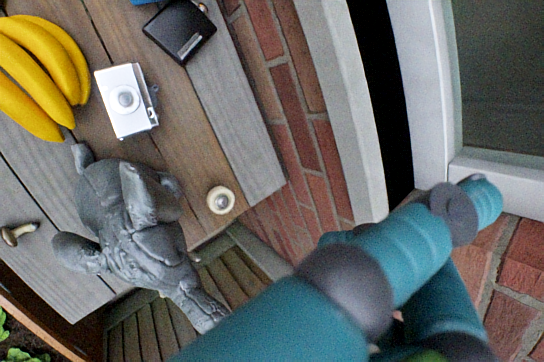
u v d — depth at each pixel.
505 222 0.269
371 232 0.052
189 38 0.380
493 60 1.110
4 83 0.223
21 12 0.260
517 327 0.251
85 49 0.321
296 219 0.711
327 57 0.267
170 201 0.311
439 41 0.254
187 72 0.419
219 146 0.481
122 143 0.385
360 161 0.317
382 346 0.088
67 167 0.345
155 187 0.317
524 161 0.265
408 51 0.287
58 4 0.283
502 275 0.244
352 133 0.302
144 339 0.961
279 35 0.357
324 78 0.289
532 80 0.994
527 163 0.259
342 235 0.100
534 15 0.841
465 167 0.306
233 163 0.505
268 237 1.107
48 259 0.351
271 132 0.555
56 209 0.347
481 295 0.285
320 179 0.491
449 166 0.325
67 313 0.381
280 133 0.524
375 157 0.321
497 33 1.022
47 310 0.717
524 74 1.014
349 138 0.311
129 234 0.244
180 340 0.910
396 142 0.342
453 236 0.050
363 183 0.335
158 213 0.275
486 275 0.265
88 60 0.327
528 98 1.052
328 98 0.303
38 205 0.333
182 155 0.445
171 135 0.427
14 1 0.251
